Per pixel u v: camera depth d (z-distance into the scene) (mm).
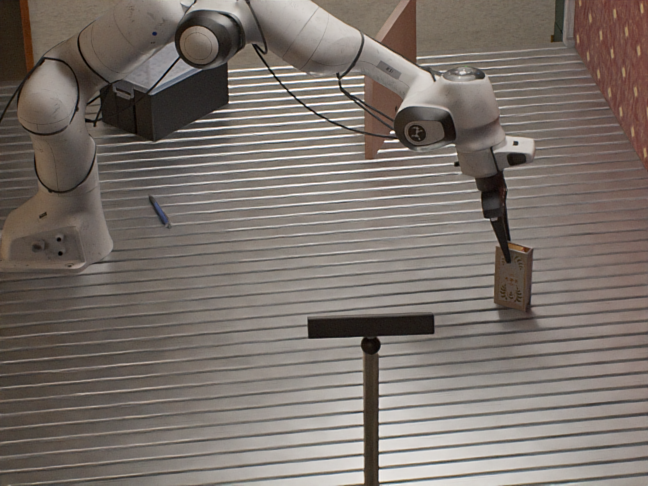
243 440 3104
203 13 3251
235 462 3055
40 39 4784
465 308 3432
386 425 3133
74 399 3210
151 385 3241
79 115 3409
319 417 3155
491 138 3270
